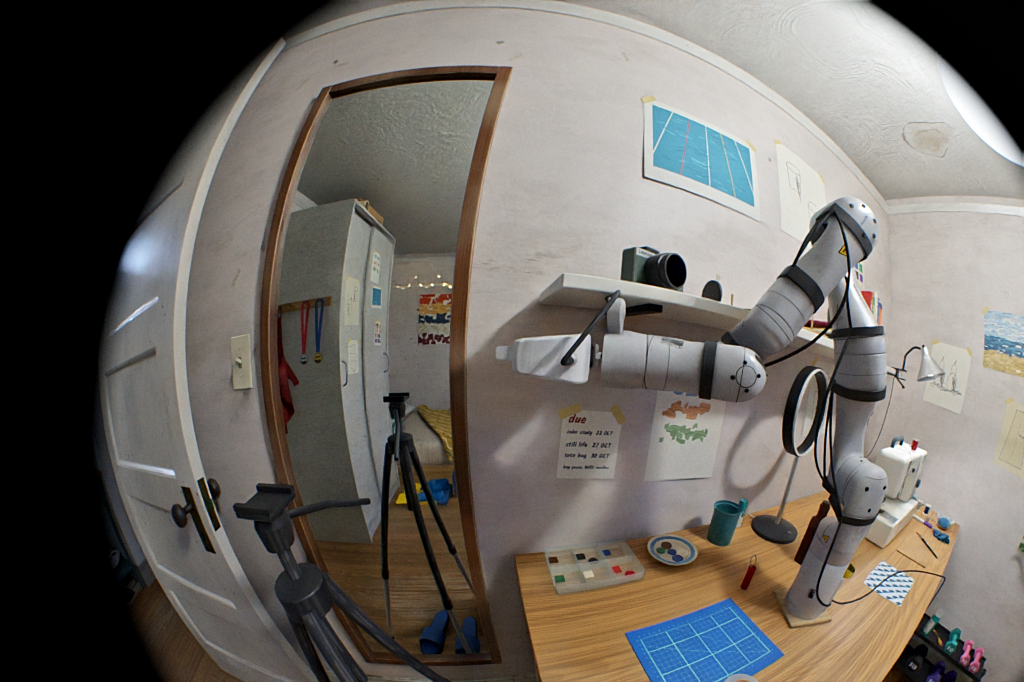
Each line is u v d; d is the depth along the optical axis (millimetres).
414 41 198
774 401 803
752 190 588
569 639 434
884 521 629
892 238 857
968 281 524
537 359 296
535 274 512
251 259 275
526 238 485
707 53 381
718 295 504
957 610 530
